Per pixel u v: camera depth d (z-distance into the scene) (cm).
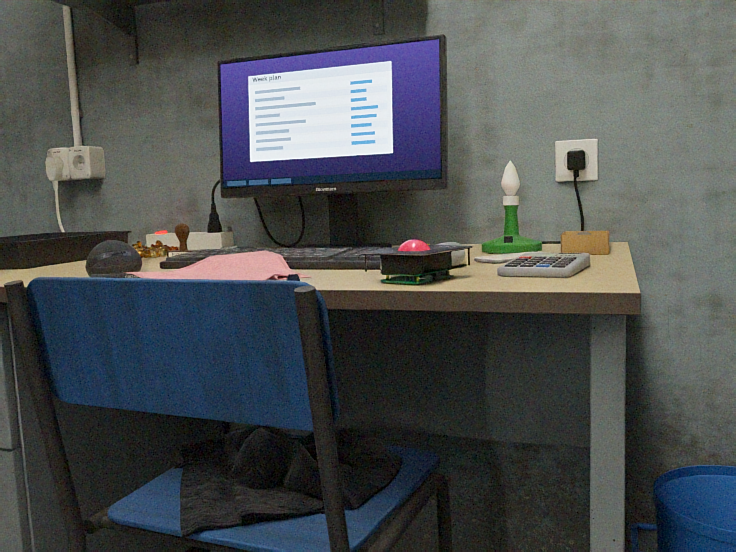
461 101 148.7
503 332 144.4
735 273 134.9
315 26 157.7
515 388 144.9
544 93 142.8
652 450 144.1
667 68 134.6
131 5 170.6
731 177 133.1
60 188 187.6
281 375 73.5
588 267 100.1
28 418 116.2
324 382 69.1
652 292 140.4
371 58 135.0
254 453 96.3
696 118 133.9
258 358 74.1
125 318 80.1
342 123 137.7
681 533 114.1
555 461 151.2
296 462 94.5
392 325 152.5
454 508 160.5
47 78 184.7
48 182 188.7
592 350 81.5
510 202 127.4
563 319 139.9
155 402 82.1
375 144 135.6
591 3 137.7
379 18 151.3
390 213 157.1
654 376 142.2
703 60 132.3
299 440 117.3
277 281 70.6
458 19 146.8
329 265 110.9
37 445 118.0
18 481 114.6
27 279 114.8
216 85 167.9
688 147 135.0
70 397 87.8
